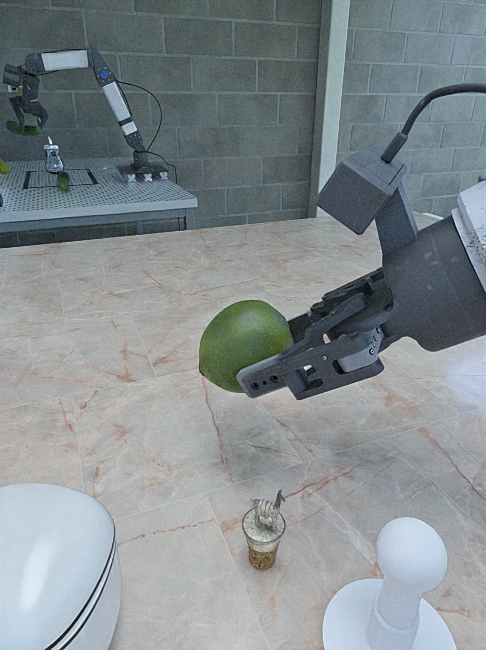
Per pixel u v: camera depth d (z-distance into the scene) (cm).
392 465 38.8
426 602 26.9
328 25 271.6
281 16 274.5
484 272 23.7
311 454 39.9
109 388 48.6
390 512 34.4
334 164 309.0
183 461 39.0
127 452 40.0
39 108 181.4
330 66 280.0
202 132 285.4
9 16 227.2
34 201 154.7
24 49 235.0
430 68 326.3
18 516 22.9
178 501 35.2
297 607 28.0
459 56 331.0
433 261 25.4
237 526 33.2
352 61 302.9
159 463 38.8
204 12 258.4
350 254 90.2
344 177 22.2
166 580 29.5
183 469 38.2
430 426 43.4
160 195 165.2
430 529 21.4
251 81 283.8
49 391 48.1
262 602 28.2
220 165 298.5
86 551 22.1
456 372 51.9
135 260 86.1
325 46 277.8
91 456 39.5
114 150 270.8
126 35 249.1
